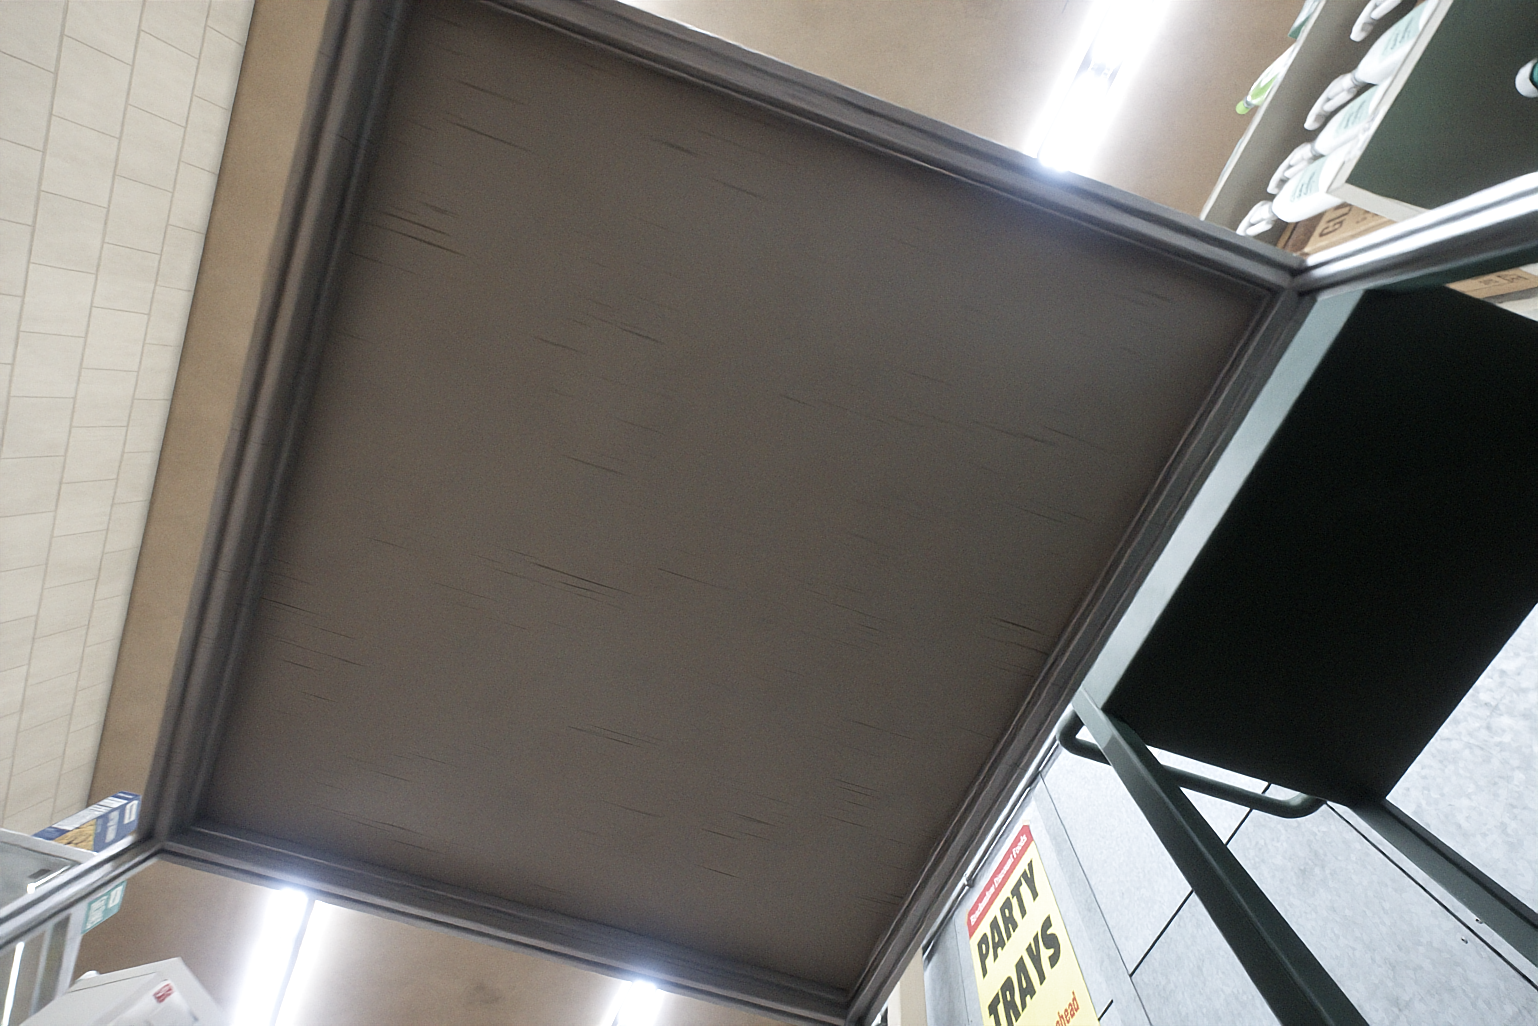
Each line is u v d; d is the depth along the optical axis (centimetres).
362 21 44.8
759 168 50.3
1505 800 74.2
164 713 58.0
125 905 365.2
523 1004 382.0
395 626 59.8
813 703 61.6
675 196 50.8
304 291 49.7
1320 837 93.5
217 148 268.6
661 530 57.5
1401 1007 74.6
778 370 54.1
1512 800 73.5
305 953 373.2
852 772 63.5
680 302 52.8
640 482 56.4
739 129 49.7
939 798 64.2
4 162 213.1
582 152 50.1
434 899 65.1
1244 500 58.3
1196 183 273.1
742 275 52.3
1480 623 61.1
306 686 61.3
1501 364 55.3
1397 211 64.9
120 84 231.3
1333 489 58.0
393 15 46.7
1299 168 84.3
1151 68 262.7
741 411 54.9
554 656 60.5
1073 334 53.3
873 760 63.1
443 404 54.8
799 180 50.5
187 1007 88.9
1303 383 56.3
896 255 51.9
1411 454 57.2
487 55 48.5
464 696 61.5
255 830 65.3
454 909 64.2
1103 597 55.1
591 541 57.8
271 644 60.3
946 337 53.4
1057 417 55.0
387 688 61.4
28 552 270.0
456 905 65.3
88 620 305.9
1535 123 61.7
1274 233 97.4
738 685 61.2
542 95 49.1
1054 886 150.6
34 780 316.1
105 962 375.1
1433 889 77.0
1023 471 56.1
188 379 293.9
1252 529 58.9
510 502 56.9
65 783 332.1
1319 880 90.8
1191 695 63.0
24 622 280.5
